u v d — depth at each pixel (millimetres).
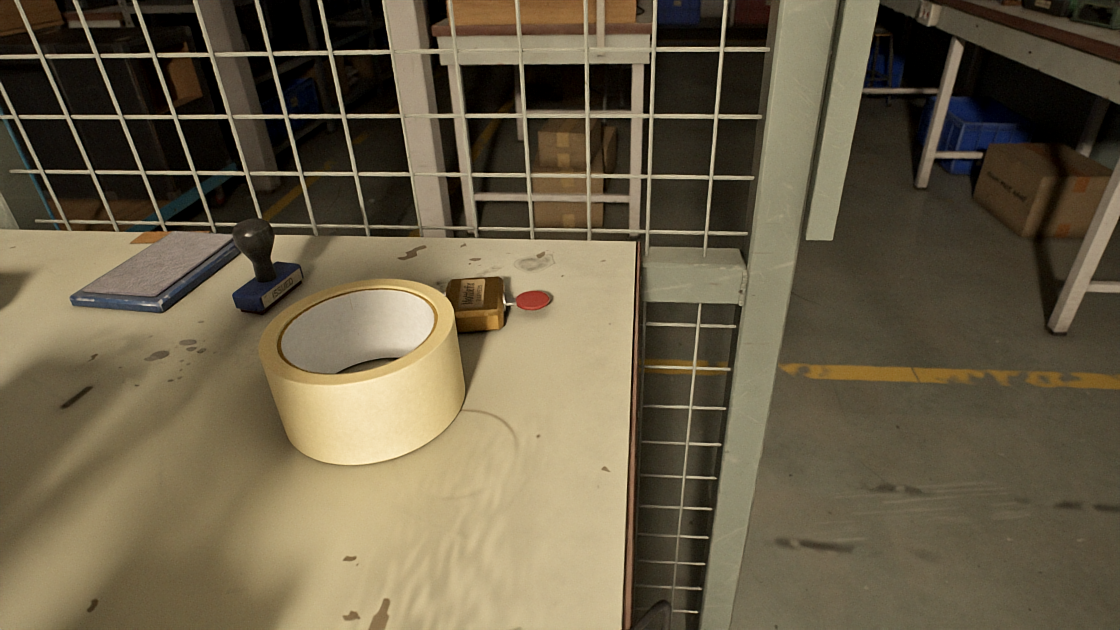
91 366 389
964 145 3001
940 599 1205
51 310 446
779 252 532
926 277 2241
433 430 326
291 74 3785
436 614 247
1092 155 2785
